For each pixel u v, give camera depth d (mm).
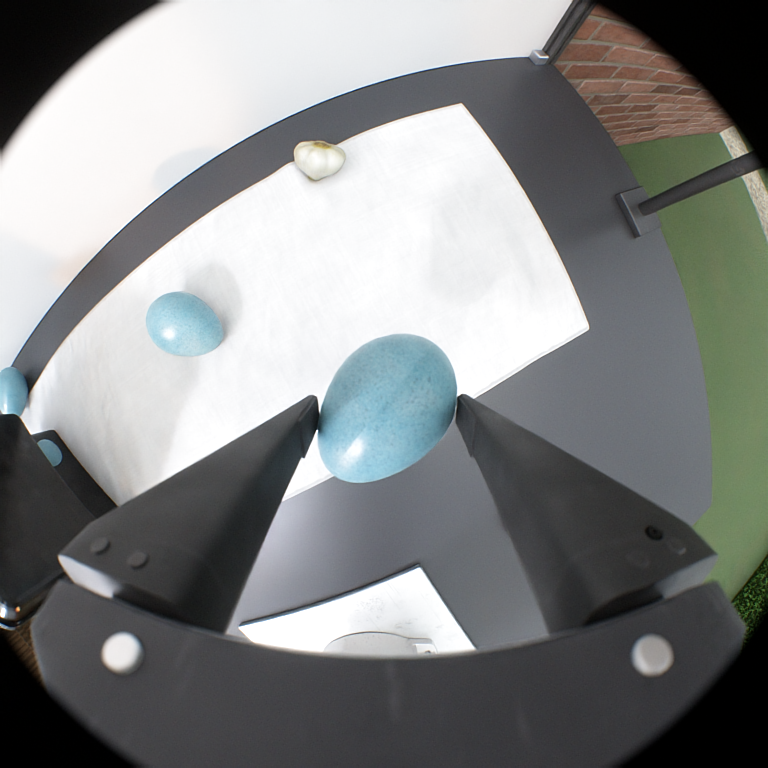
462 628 337
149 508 58
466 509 313
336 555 317
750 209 993
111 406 289
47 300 253
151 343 281
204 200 263
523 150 262
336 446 126
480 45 211
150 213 261
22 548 123
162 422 293
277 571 320
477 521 316
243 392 291
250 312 281
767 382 1176
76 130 113
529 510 66
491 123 257
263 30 128
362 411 121
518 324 288
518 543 70
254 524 72
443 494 310
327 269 277
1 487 137
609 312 289
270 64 169
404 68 233
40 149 99
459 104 252
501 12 155
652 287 285
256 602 327
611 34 234
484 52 225
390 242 275
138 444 295
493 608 336
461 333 288
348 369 131
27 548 128
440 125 257
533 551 61
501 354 292
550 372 296
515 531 73
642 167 990
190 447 297
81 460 297
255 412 294
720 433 1201
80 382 283
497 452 92
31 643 930
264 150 257
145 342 281
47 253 197
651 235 276
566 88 245
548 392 299
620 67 350
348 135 258
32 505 161
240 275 275
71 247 221
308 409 130
